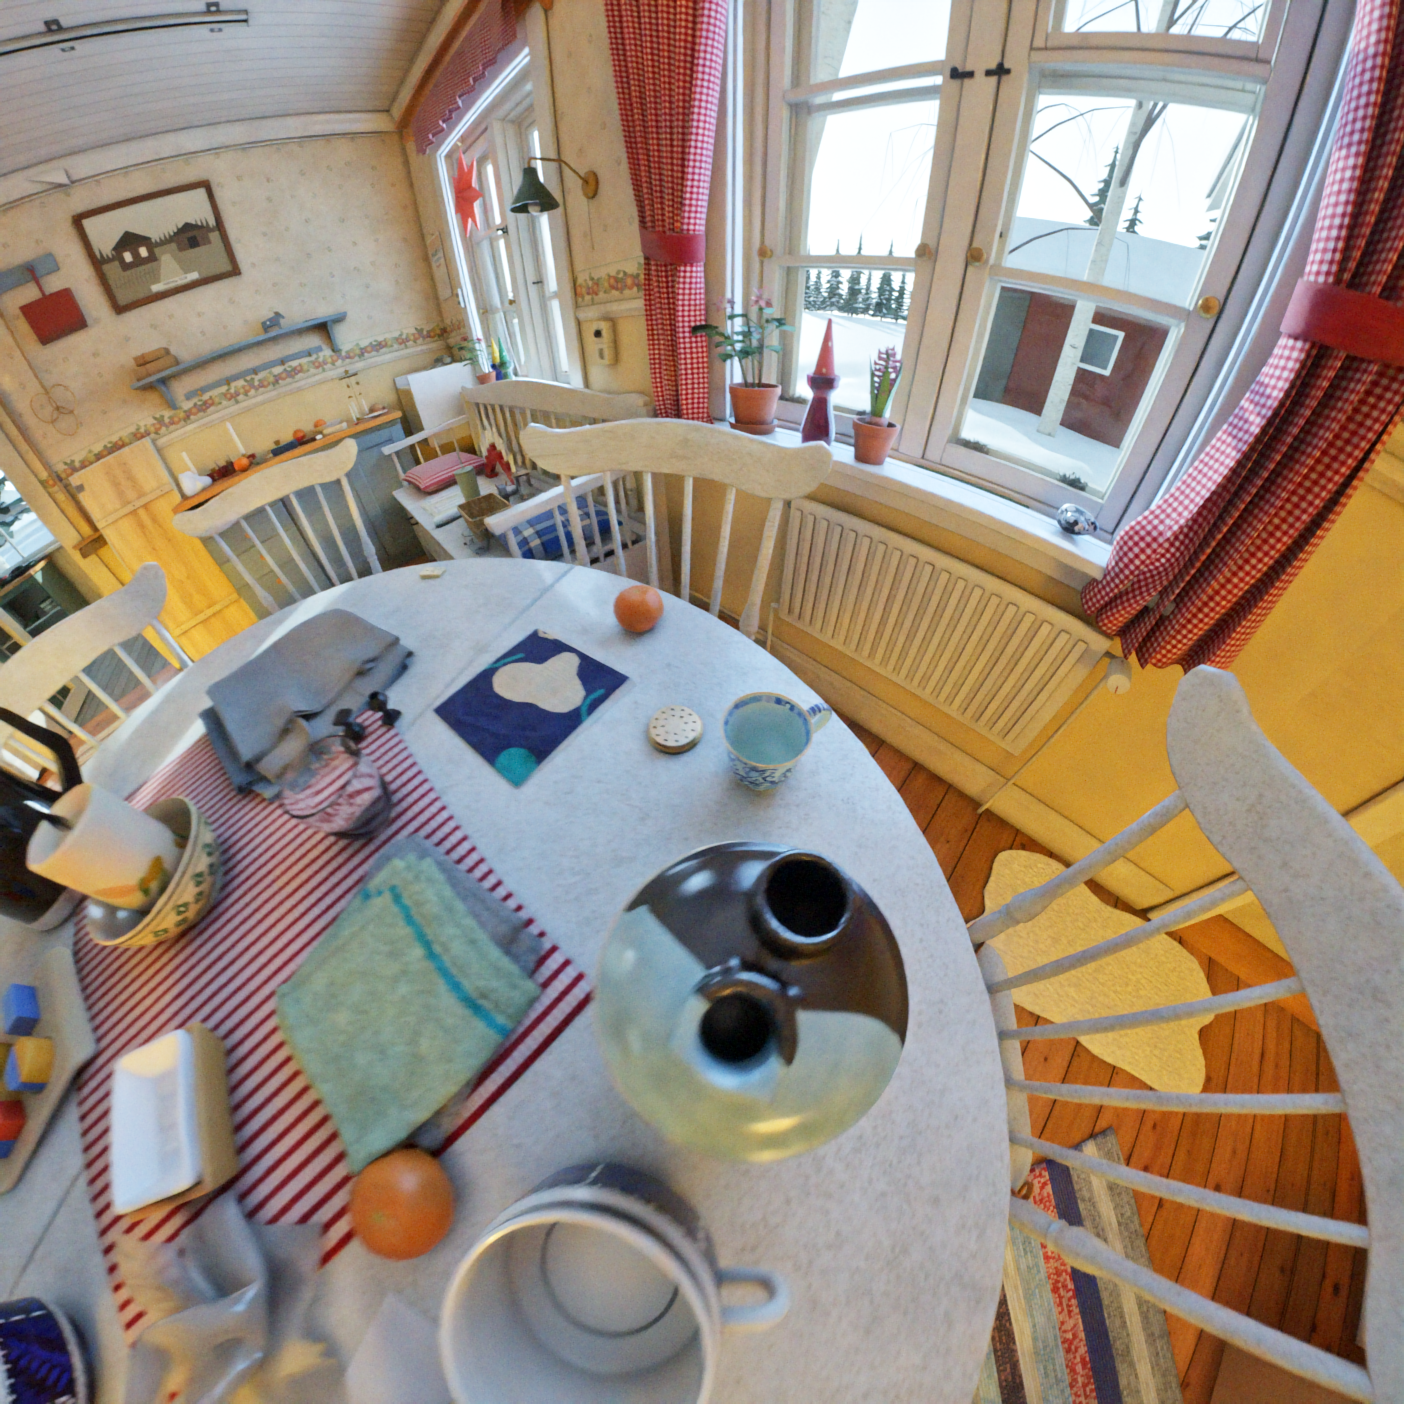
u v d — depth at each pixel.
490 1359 0.067
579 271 1.033
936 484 0.739
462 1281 0.082
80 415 0.741
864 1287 0.121
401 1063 0.179
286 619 0.569
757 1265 0.135
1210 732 0.240
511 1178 0.162
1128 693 0.681
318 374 1.515
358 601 0.593
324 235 1.141
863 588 0.997
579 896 0.300
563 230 0.941
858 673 1.249
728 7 0.339
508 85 0.686
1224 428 0.333
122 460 0.952
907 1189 0.159
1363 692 0.327
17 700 0.273
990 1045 0.215
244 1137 0.136
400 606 0.575
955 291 0.557
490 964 0.232
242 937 0.235
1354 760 0.360
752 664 0.479
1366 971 0.099
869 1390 0.078
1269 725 0.475
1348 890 0.125
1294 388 0.228
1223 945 0.717
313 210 1.034
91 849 0.150
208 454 1.286
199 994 0.193
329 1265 0.099
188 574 1.341
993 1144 0.170
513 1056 0.215
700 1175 0.173
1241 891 0.200
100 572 1.052
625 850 0.328
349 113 0.824
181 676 0.470
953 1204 0.149
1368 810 0.342
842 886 0.140
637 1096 0.111
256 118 0.600
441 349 1.923
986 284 0.527
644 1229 0.109
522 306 1.392
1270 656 0.440
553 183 0.835
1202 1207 0.117
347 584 0.636
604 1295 0.112
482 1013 0.215
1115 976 0.736
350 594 0.611
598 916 0.290
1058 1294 0.307
